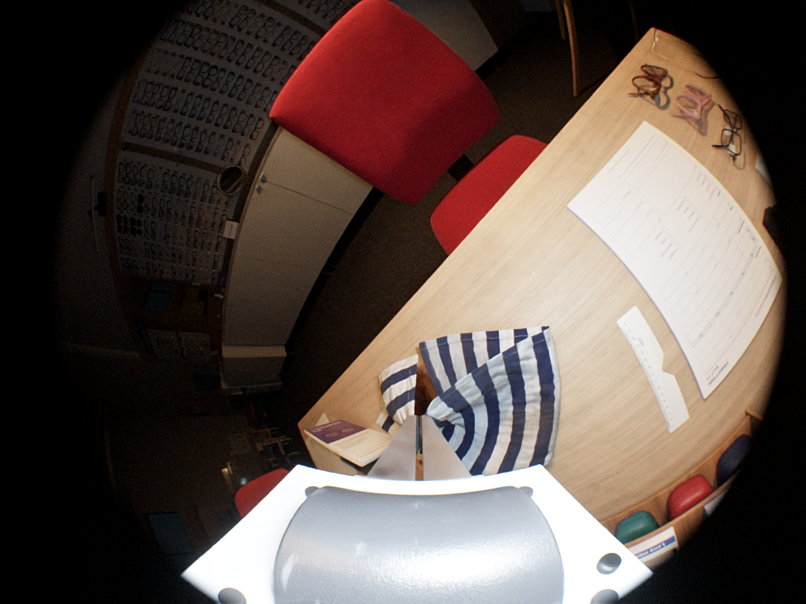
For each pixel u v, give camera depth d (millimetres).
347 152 474
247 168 933
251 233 1120
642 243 141
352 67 320
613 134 154
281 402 2725
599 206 174
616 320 160
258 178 923
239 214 1192
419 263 1267
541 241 223
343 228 1542
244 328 1635
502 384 206
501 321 245
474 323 266
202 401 2377
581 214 188
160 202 608
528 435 185
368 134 456
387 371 253
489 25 764
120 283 638
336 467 433
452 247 603
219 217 1017
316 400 1926
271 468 2040
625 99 127
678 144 89
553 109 781
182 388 1865
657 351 121
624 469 108
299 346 2268
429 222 1256
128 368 957
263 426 3660
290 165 974
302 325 2246
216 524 1121
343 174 1213
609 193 165
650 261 134
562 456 164
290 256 1443
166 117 379
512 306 238
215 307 1556
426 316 314
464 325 275
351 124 427
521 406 204
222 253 1200
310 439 533
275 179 980
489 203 541
